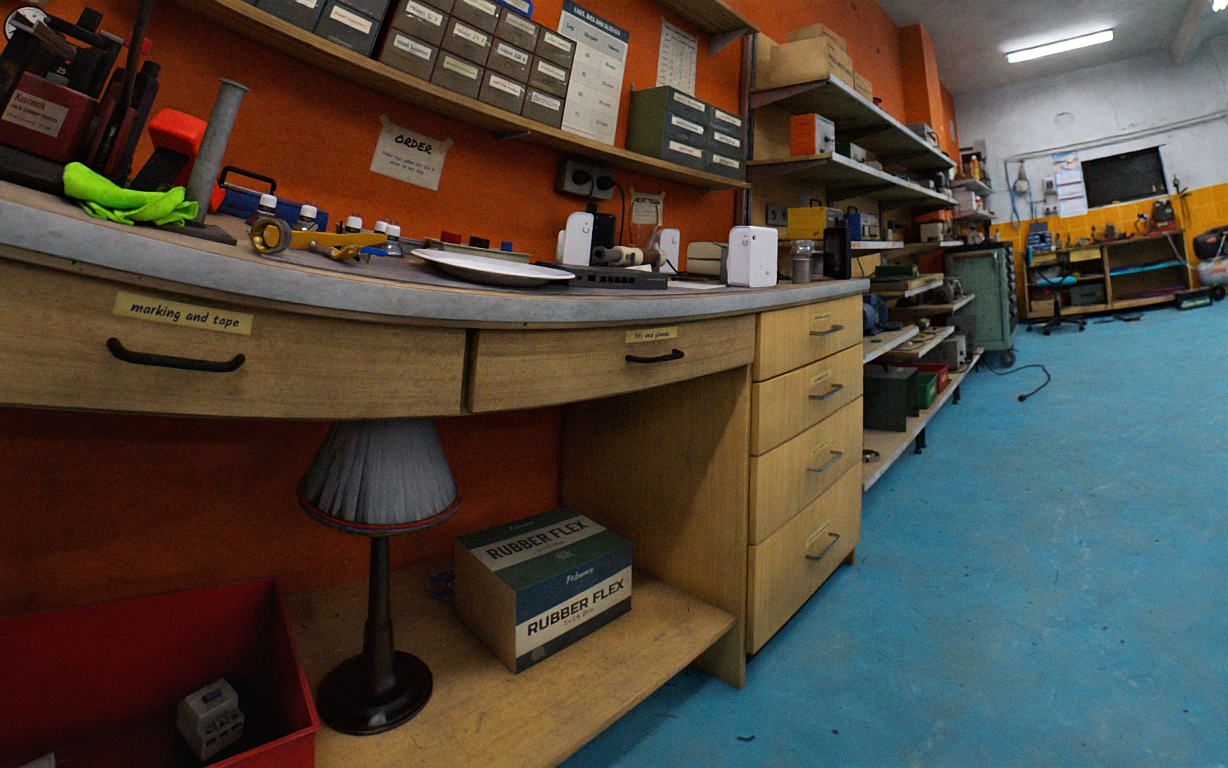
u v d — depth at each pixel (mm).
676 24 1791
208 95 547
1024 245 5076
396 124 860
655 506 711
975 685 400
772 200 1975
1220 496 739
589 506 768
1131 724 249
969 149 5980
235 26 579
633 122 1430
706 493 687
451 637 354
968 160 5396
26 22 178
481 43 935
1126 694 301
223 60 583
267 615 220
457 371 380
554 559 497
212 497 317
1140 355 2352
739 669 457
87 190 176
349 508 313
